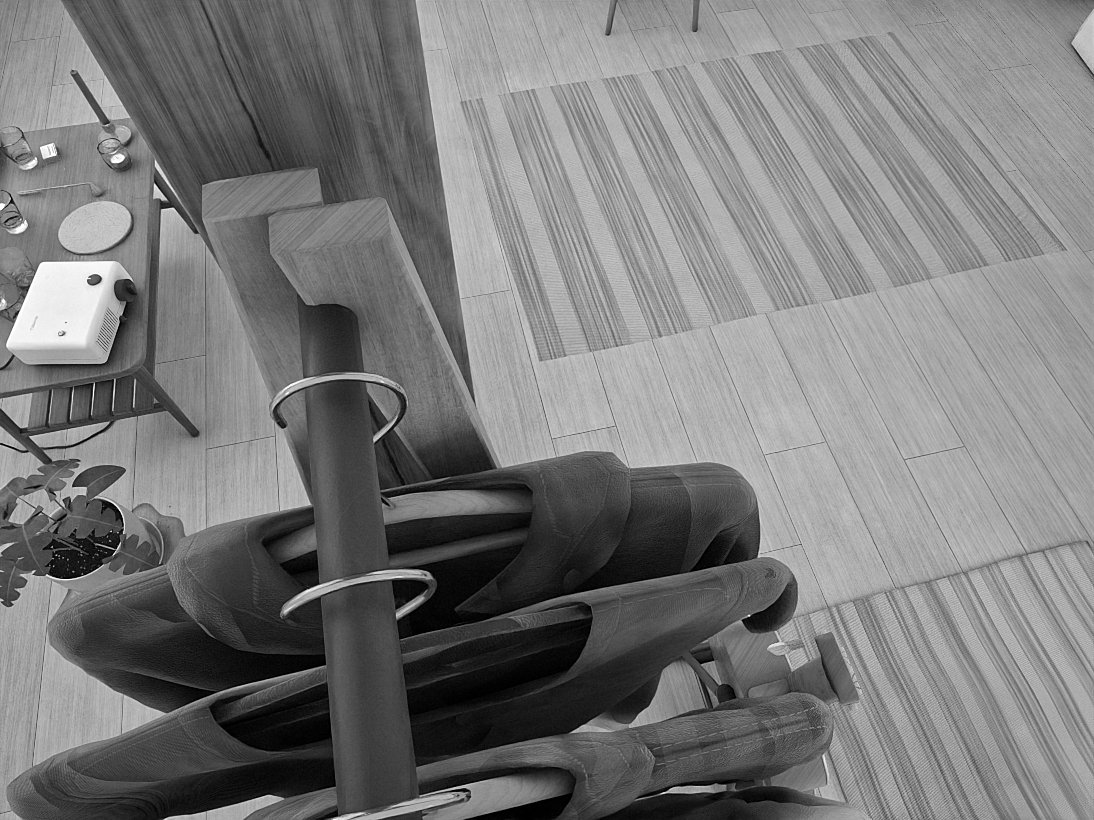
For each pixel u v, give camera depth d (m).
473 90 2.750
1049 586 1.819
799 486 1.956
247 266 0.285
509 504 0.396
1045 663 1.730
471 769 0.325
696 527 0.444
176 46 0.258
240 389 2.085
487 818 0.446
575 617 0.351
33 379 1.607
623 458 1.991
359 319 0.295
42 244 1.801
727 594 0.388
